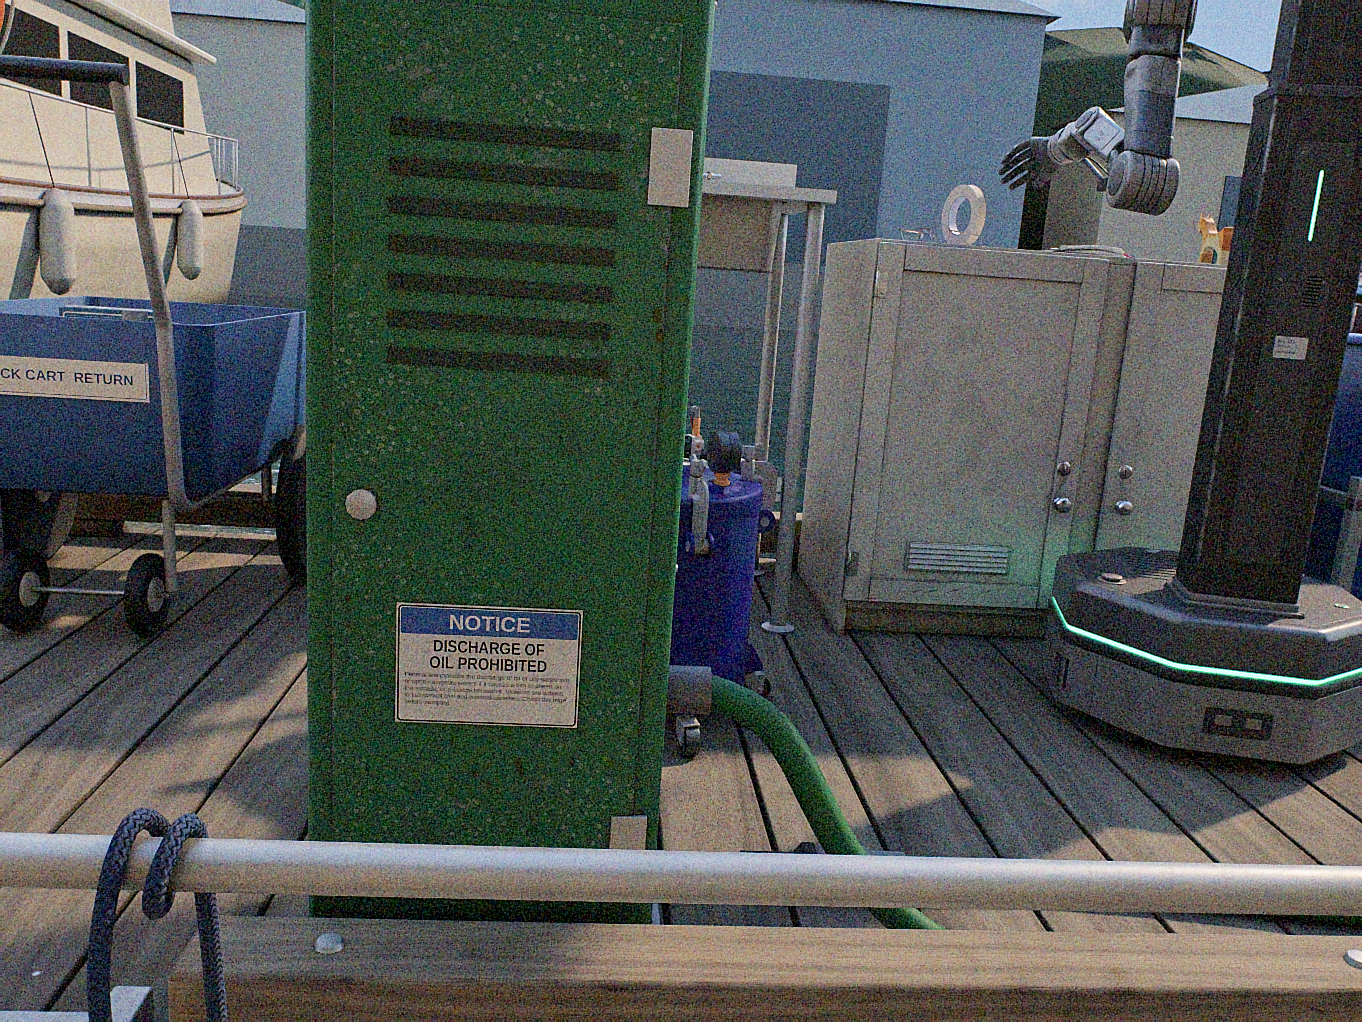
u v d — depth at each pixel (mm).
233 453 2014
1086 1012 944
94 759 1500
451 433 912
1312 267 1610
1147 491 2230
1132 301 2147
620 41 856
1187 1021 954
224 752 1550
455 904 1005
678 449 935
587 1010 908
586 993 904
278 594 2268
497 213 876
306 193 872
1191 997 949
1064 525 2227
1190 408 2199
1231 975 972
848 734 1764
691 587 1632
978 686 2021
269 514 2619
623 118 869
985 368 2151
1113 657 1779
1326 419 1648
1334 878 496
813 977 929
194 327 1817
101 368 1820
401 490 920
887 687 1992
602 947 950
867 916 1257
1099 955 989
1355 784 1706
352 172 863
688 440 1798
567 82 860
